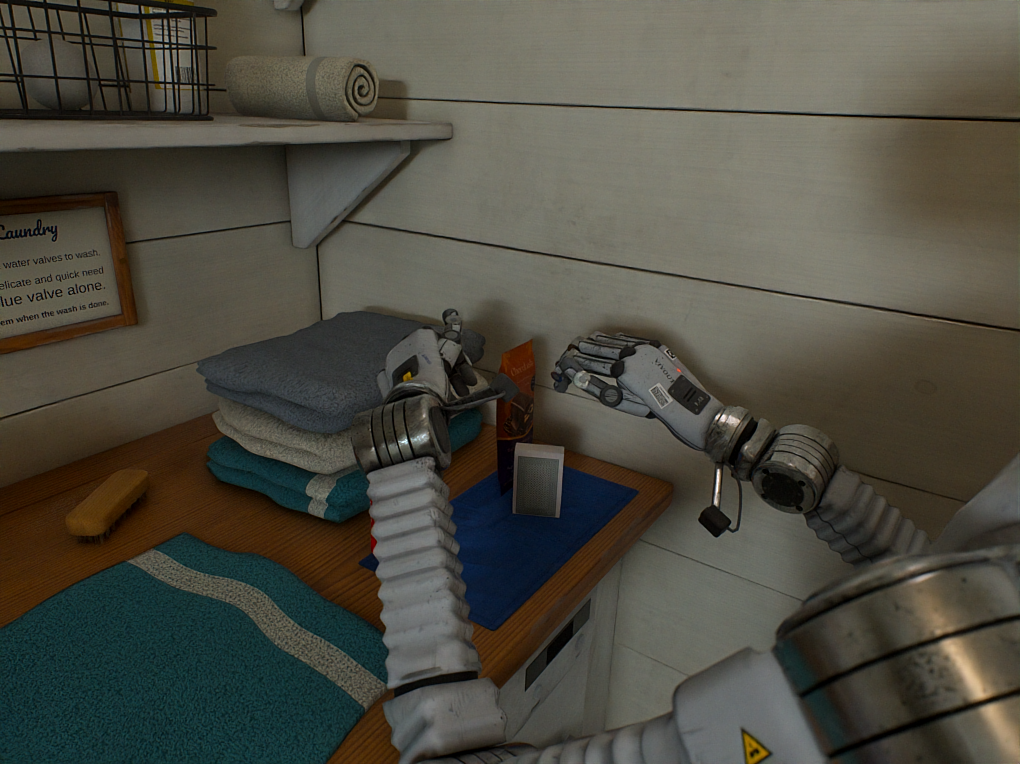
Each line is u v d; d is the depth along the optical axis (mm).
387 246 1187
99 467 994
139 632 691
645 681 1138
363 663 660
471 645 534
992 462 781
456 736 472
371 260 1217
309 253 1273
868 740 232
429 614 519
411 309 1196
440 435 597
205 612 720
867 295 804
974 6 684
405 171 1123
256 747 575
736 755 272
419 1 1022
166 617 712
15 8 839
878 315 802
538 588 777
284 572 779
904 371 804
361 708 611
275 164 1171
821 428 872
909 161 747
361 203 1194
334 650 675
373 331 1030
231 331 1176
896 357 804
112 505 838
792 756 254
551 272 1024
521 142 993
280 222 1216
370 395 853
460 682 497
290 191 1198
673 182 890
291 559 812
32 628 690
